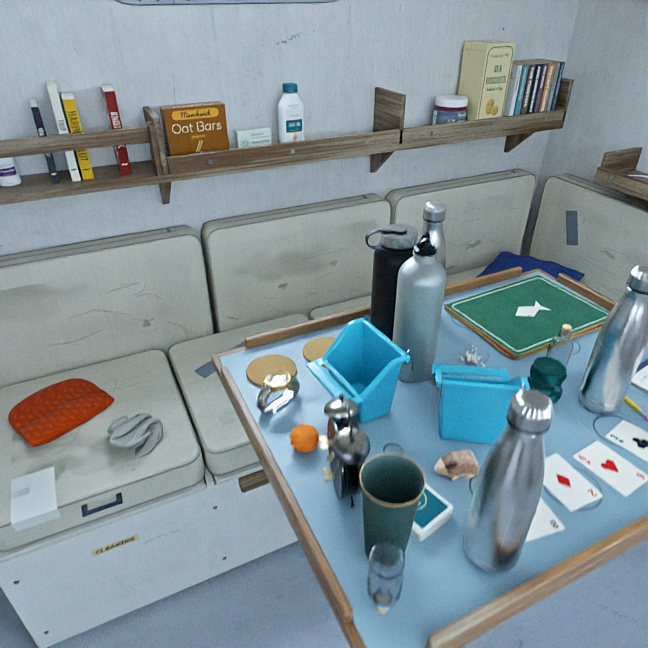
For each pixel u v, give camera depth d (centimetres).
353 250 165.7
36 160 123.0
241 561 140.7
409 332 88.8
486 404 76.8
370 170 163.8
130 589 126.5
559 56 174.7
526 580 63.2
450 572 64.1
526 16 161.5
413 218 170.1
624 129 163.9
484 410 77.6
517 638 125.6
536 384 88.7
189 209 145.1
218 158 126.6
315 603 132.7
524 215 192.8
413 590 62.2
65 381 134.4
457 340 105.9
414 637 57.7
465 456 74.7
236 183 147.4
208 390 134.0
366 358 90.3
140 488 111.9
